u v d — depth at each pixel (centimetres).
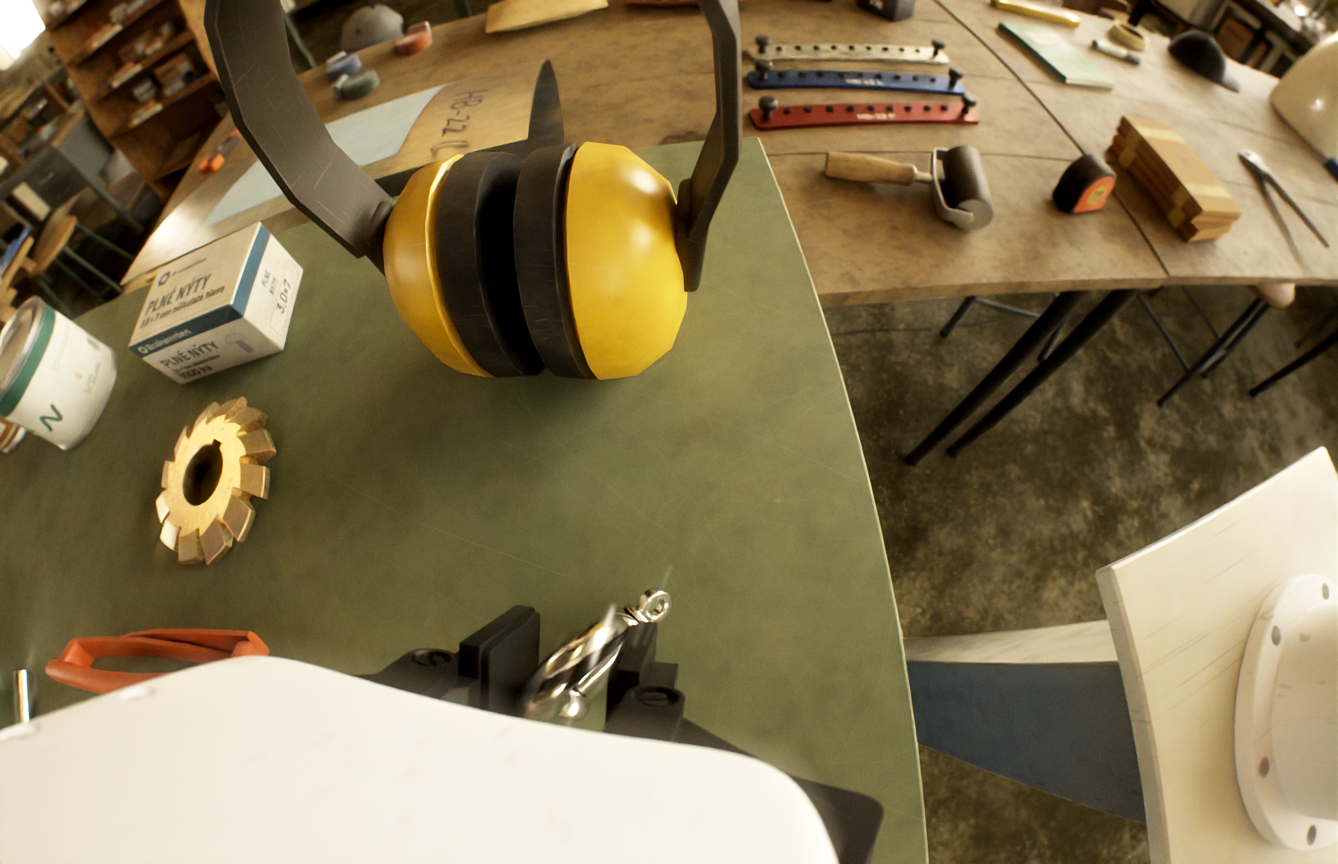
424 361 22.4
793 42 67.1
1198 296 130.1
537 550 18.3
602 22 74.8
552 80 57.9
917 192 50.9
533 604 17.5
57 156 149.4
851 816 6.2
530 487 19.4
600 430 20.1
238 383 23.3
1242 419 108.8
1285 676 9.7
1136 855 66.9
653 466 19.3
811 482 18.5
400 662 9.4
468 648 10.5
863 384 128.7
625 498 18.9
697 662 16.2
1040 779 24.5
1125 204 49.0
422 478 20.0
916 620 103.0
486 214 14.1
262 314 22.2
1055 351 74.3
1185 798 10.1
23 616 18.3
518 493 19.3
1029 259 45.9
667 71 64.9
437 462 20.2
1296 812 7.5
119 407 24.1
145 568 19.2
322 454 20.9
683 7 75.3
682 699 9.2
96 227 201.8
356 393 22.1
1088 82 61.1
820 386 20.0
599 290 14.1
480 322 15.3
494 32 78.0
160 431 22.7
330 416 21.7
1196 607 13.0
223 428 20.6
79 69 142.2
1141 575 14.1
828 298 46.7
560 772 5.2
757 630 16.5
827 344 20.8
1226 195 41.7
